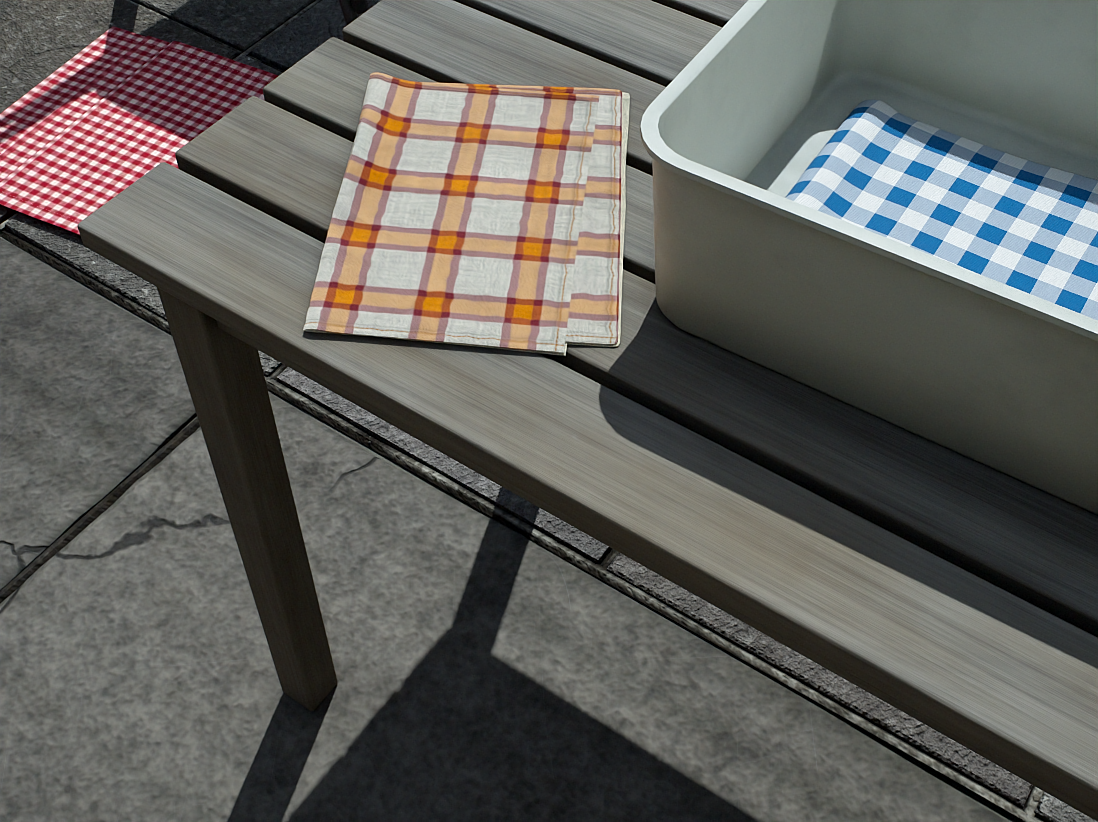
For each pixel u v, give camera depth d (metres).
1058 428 0.646
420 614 1.355
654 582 1.381
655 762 1.252
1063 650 0.628
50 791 1.232
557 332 0.754
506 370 0.741
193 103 1.880
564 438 0.709
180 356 0.916
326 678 1.272
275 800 1.225
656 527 0.672
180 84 1.908
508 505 1.444
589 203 0.827
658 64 0.926
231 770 1.244
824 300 0.673
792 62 0.826
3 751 1.257
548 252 0.796
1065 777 0.592
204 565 1.392
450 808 1.221
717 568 0.657
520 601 1.365
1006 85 0.862
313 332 0.759
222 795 1.229
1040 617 0.640
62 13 2.037
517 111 0.884
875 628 0.635
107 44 1.981
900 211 0.814
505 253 0.795
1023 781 1.243
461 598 1.367
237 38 2.000
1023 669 0.622
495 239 0.803
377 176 0.838
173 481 1.463
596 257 0.796
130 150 1.812
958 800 1.232
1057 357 0.613
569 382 0.735
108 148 1.814
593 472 0.695
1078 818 1.220
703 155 0.755
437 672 1.311
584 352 0.750
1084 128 0.851
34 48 1.978
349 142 0.869
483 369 0.741
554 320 0.760
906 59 0.889
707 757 1.255
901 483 0.691
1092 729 0.602
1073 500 0.676
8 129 1.851
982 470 0.697
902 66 0.893
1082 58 0.824
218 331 0.879
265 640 1.333
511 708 1.286
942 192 0.826
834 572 0.655
